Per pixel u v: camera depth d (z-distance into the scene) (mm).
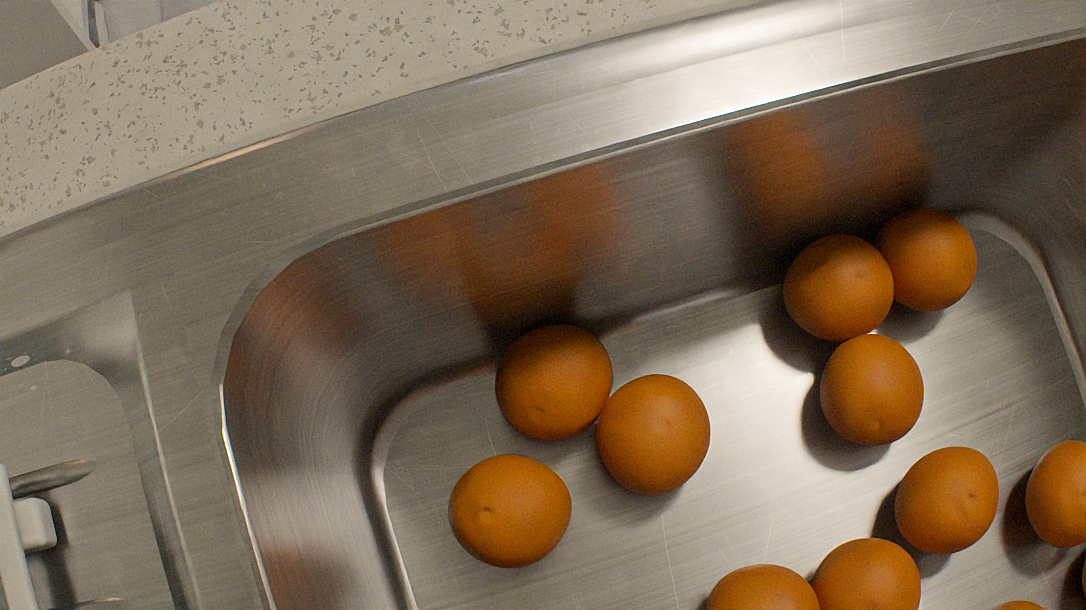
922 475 408
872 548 399
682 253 410
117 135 311
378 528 438
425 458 452
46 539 267
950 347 465
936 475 402
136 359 288
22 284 295
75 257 297
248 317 299
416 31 320
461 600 434
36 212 304
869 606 385
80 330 291
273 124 312
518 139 307
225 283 295
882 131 354
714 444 453
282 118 312
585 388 413
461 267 352
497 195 309
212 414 284
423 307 376
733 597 393
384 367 418
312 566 322
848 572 394
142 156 309
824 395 430
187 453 280
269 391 328
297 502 332
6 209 305
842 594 392
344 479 410
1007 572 433
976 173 435
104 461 285
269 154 304
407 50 318
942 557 436
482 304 393
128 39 322
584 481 449
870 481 447
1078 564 433
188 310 292
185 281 295
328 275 320
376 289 347
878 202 428
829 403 426
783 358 464
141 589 274
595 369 416
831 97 315
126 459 286
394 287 350
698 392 460
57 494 282
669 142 311
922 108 345
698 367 463
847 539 440
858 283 420
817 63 315
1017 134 402
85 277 295
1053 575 432
